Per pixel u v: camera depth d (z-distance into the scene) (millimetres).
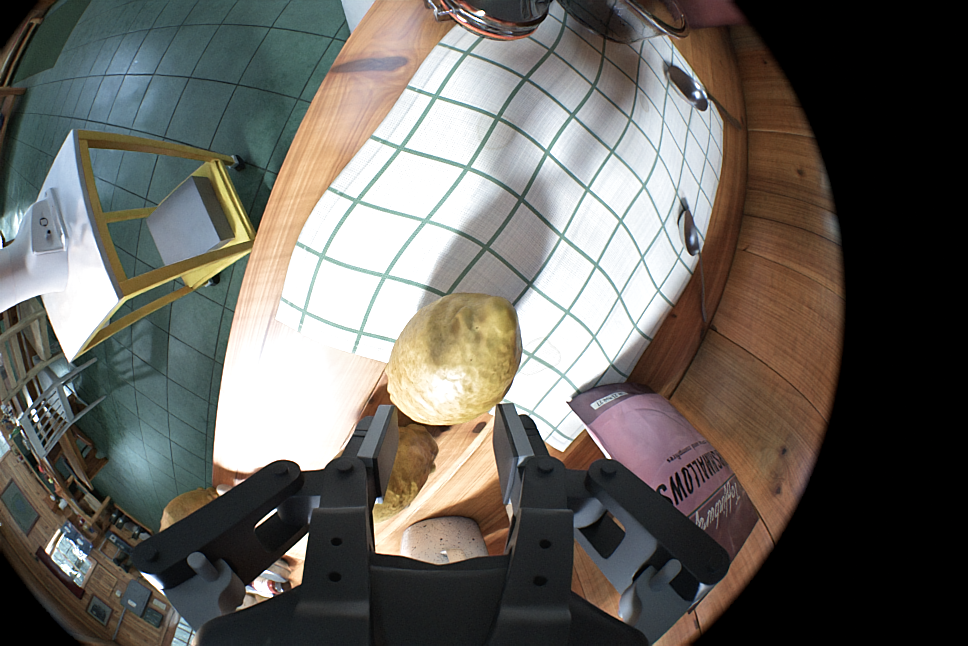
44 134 779
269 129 951
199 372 1302
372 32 149
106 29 578
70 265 312
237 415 253
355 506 59
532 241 195
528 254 198
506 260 200
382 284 207
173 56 788
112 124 874
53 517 1158
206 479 1622
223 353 1258
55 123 774
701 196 166
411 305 212
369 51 155
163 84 839
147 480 1779
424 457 203
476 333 128
